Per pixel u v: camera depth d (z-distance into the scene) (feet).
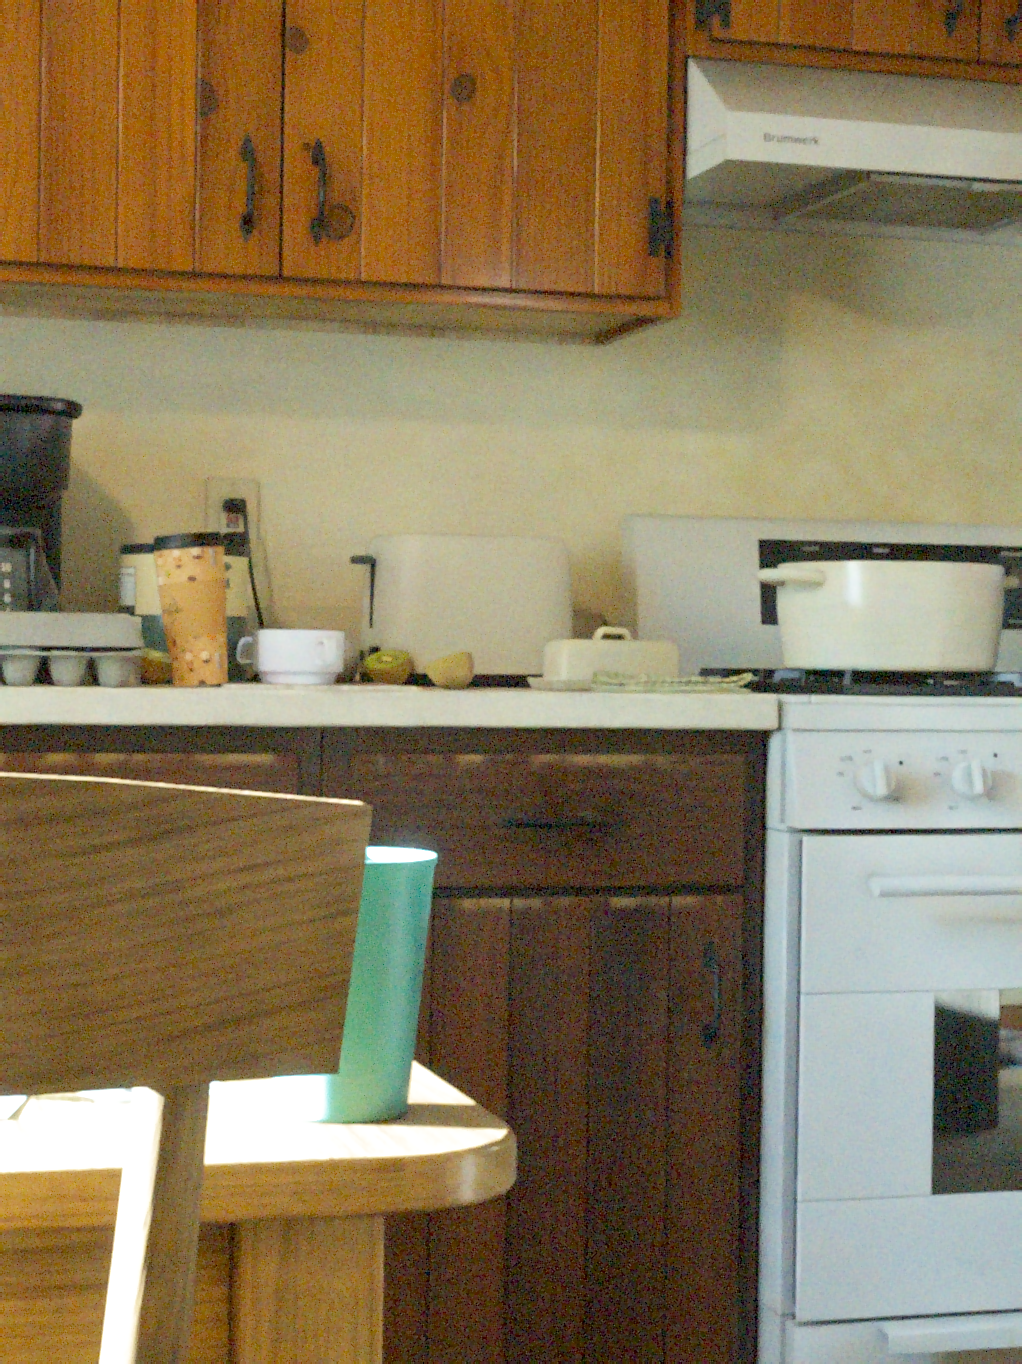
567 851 8.866
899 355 11.394
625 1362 8.951
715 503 11.163
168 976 2.315
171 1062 2.332
